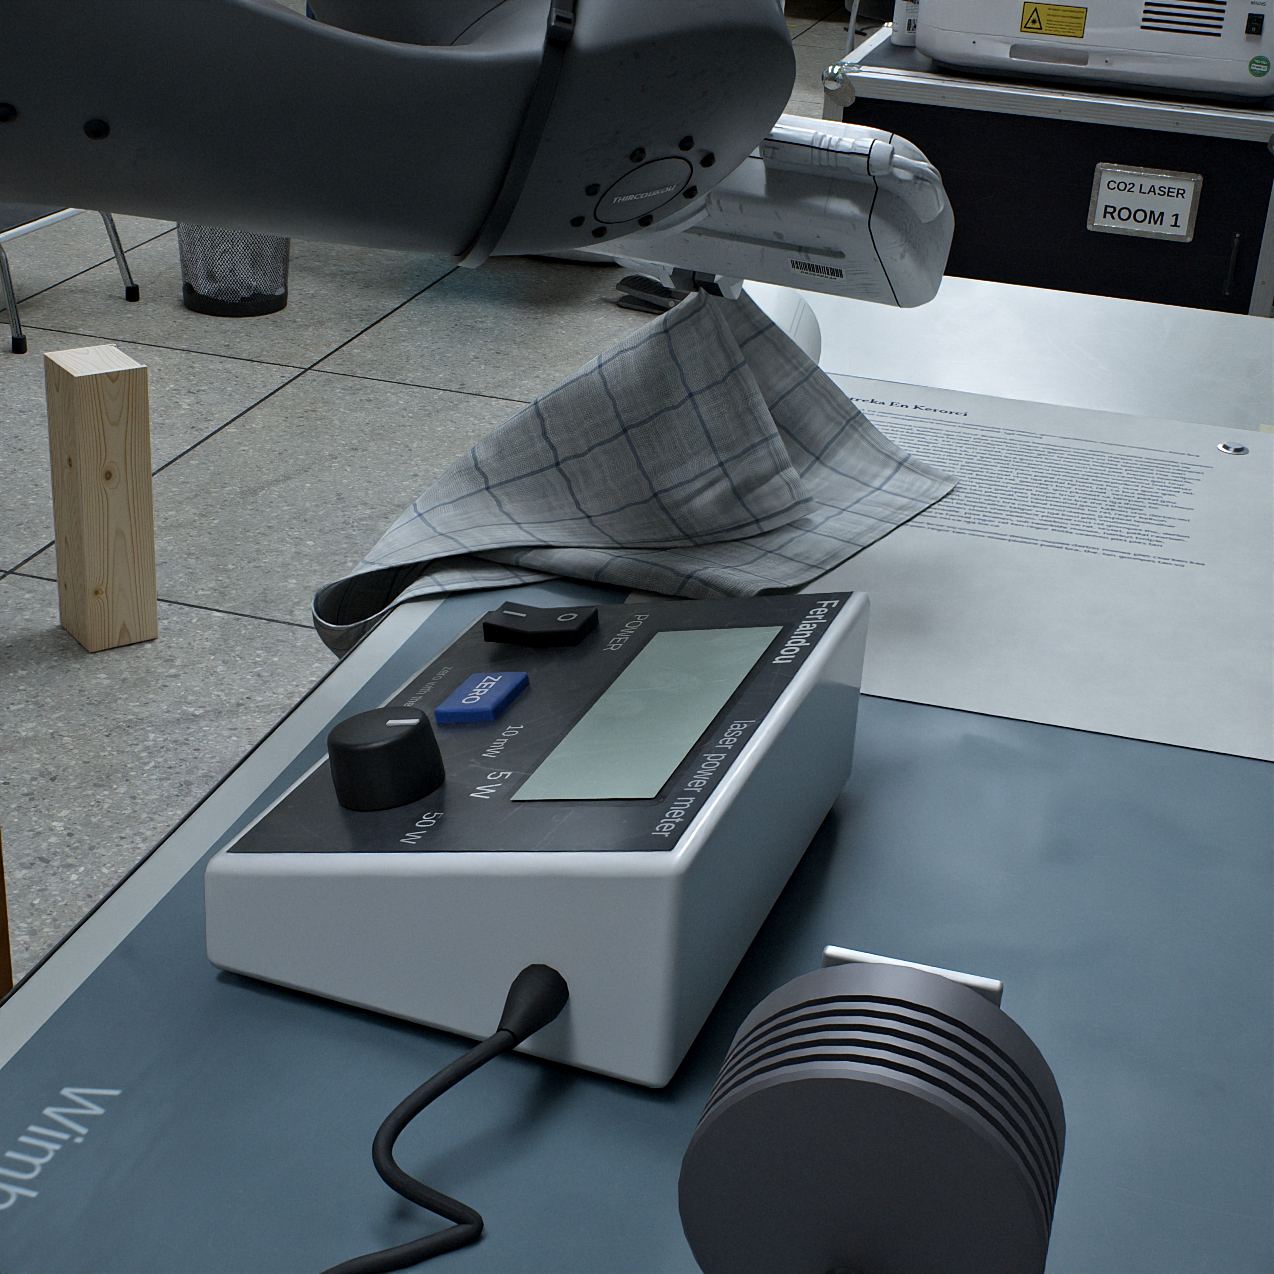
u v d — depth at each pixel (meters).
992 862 0.605
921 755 0.662
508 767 0.533
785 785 0.548
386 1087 0.496
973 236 3.590
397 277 4.379
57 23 0.468
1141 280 3.540
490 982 0.497
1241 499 0.886
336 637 0.758
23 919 2.152
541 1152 0.477
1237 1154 0.491
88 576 2.665
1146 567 0.812
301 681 2.674
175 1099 0.487
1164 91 3.490
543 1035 0.497
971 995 0.362
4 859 2.253
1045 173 3.515
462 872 0.488
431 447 3.473
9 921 2.147
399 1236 0.450
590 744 0.536
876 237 0.699
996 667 0.722
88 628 2.696
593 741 0.538
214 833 0.596
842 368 1.022
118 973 0.531
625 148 0.528
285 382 3.729
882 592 0.775
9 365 3.726
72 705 2.580
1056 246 3.558
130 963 0.535
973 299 1.148
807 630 0.585
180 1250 0.442
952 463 0.906
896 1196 0.344
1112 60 3.466
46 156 0.495
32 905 2.176
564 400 0.832
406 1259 0.440
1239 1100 0.510
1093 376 1.034
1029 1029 0.532
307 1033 0.513
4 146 0.490
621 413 0.826
